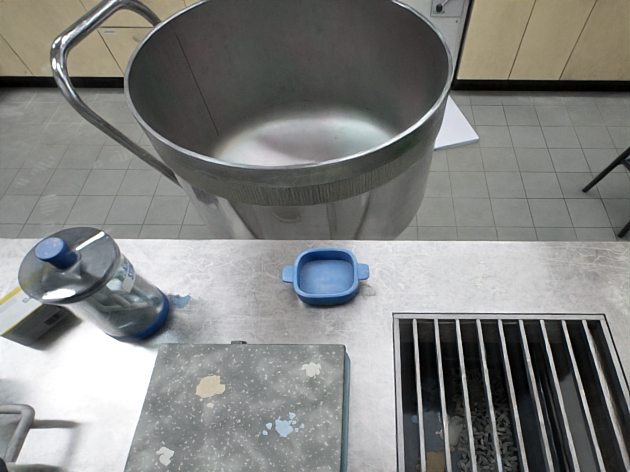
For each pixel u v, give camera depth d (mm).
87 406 448
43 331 489
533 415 683
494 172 1905
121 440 430
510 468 725
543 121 2096
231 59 1164
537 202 1810
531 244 565
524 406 718
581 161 1946
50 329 495
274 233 908
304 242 565
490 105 2161
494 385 812
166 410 360
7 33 1896
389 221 998
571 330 559
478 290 527
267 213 841
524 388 721
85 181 1861
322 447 345
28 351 481
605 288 529
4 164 1915
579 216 1770
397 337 493
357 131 1419
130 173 1889
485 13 1807
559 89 2218
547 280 535
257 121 1373
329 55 1236
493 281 534
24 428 395
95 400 451
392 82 1213
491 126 2074
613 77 2087
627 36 1896
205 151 1249
